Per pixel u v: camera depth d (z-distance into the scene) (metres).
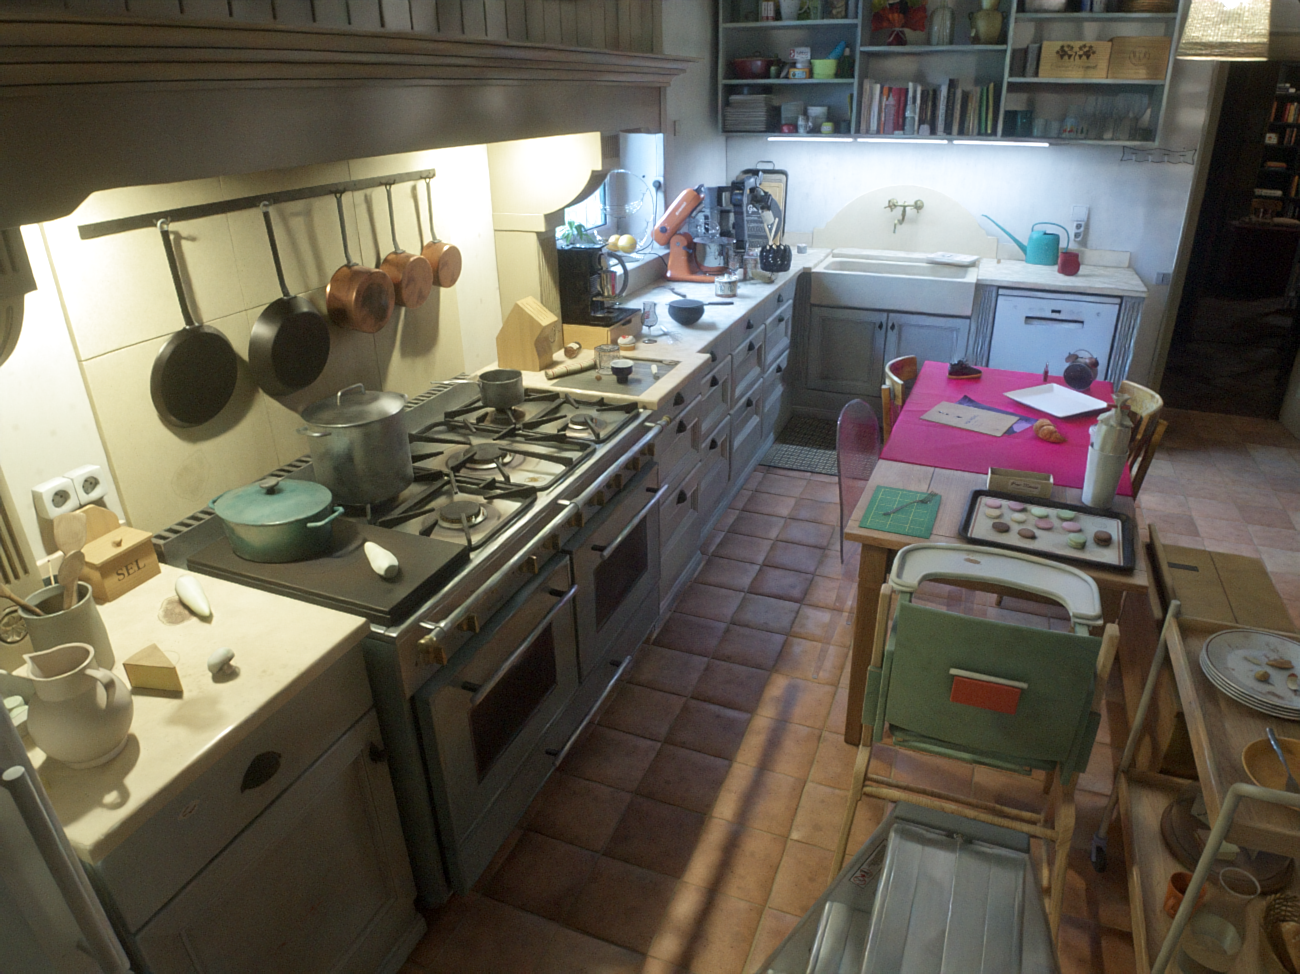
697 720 2.598
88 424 1.643
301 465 2.136
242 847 1.345
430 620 1.657
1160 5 3.760
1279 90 8.949
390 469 1.981
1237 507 3.840
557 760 2.151
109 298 1.624
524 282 2.947
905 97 4.413
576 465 2.237
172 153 1.100
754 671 2.814
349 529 1.864
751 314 3.834
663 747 2.491
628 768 2.415
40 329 1.522
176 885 1.224
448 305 2.701
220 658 1.374
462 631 1.754
